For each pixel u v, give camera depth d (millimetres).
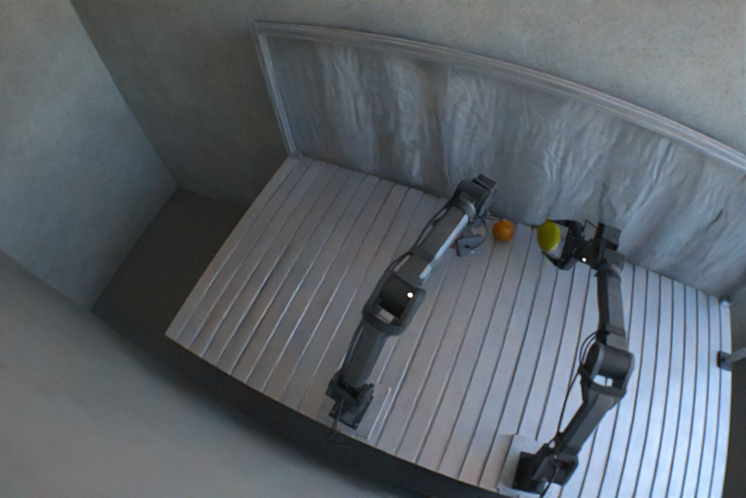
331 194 1277
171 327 1020
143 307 1878
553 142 897
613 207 977
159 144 1954
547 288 1073
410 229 1194
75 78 1353
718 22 538
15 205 1248
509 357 967
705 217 840
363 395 737
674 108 752
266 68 1030
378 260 1136
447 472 815
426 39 906
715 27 550
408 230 1192
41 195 1378
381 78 964
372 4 869
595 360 607
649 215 940
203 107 1507
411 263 700
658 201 887
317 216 1228
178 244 2104
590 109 779
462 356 974
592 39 723
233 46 1149
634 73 738
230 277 1111
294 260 1140
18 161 1206
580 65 791
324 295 1077
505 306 1047
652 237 989
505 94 859
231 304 1063
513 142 965
